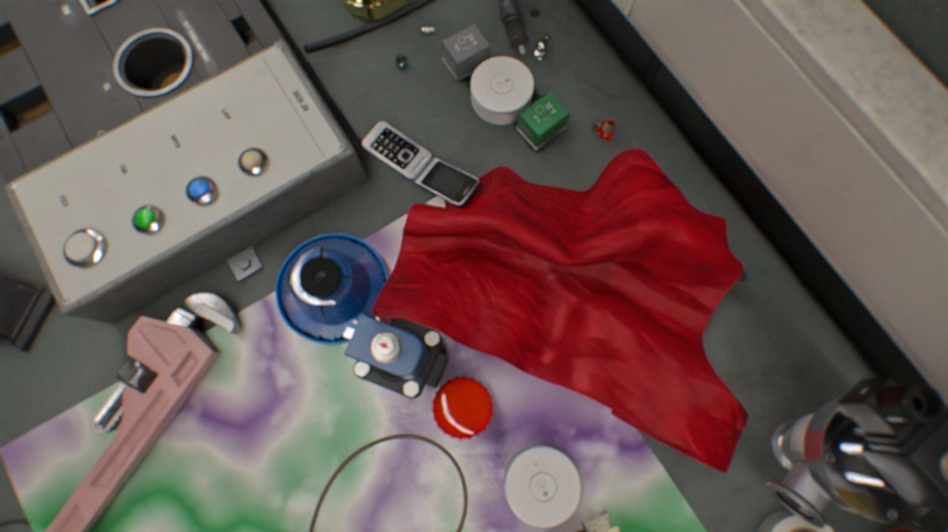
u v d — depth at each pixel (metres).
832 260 0.352
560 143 0.489
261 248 0.466
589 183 0.480
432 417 0.429
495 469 0.420
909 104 0.275
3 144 0.441
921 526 0.398
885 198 0.289
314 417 0.430
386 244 0.465
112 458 0.403
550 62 0.510
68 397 0.436
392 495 0.415
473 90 0.475
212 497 0.416
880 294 0.329
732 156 0.457
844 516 0.412
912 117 0.273
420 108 0.499
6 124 0.446
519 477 0.395
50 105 0.468
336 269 0.410
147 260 0.404
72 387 0.438
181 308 0.433
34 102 0.465
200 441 0.426
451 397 0.399
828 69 0.281
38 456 0.423
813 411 0.431
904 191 0.277
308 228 0.470
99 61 0.459
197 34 0.465
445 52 0.478
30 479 0.419
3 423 0.431
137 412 0.409
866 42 0.284
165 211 0.413
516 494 0.392
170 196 0.416
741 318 0.450
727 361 0.441
